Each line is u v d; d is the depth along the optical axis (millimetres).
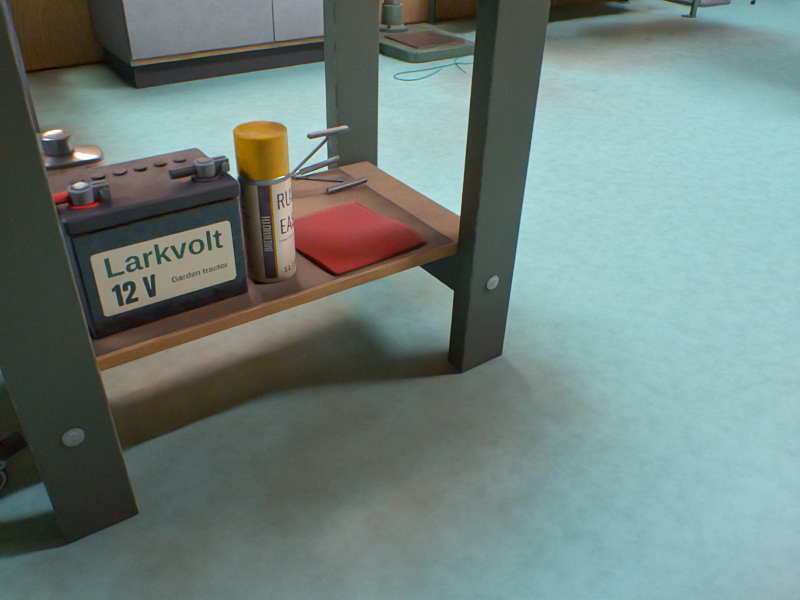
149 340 803
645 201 1693
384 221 1051
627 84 2569
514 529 862
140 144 1933
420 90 2428
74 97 2284
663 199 1706
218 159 808
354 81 1186
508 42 843
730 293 1344
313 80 2502
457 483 923
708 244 1513
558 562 823
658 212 1643
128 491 838
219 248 836
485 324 1091
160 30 2258
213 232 821
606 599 782
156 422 1006
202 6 2297
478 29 846
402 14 3004
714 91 2529
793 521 880
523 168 968
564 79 2600
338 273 933
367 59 1180
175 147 1919
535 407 1053
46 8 2450
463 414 1036
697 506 898
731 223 1604
